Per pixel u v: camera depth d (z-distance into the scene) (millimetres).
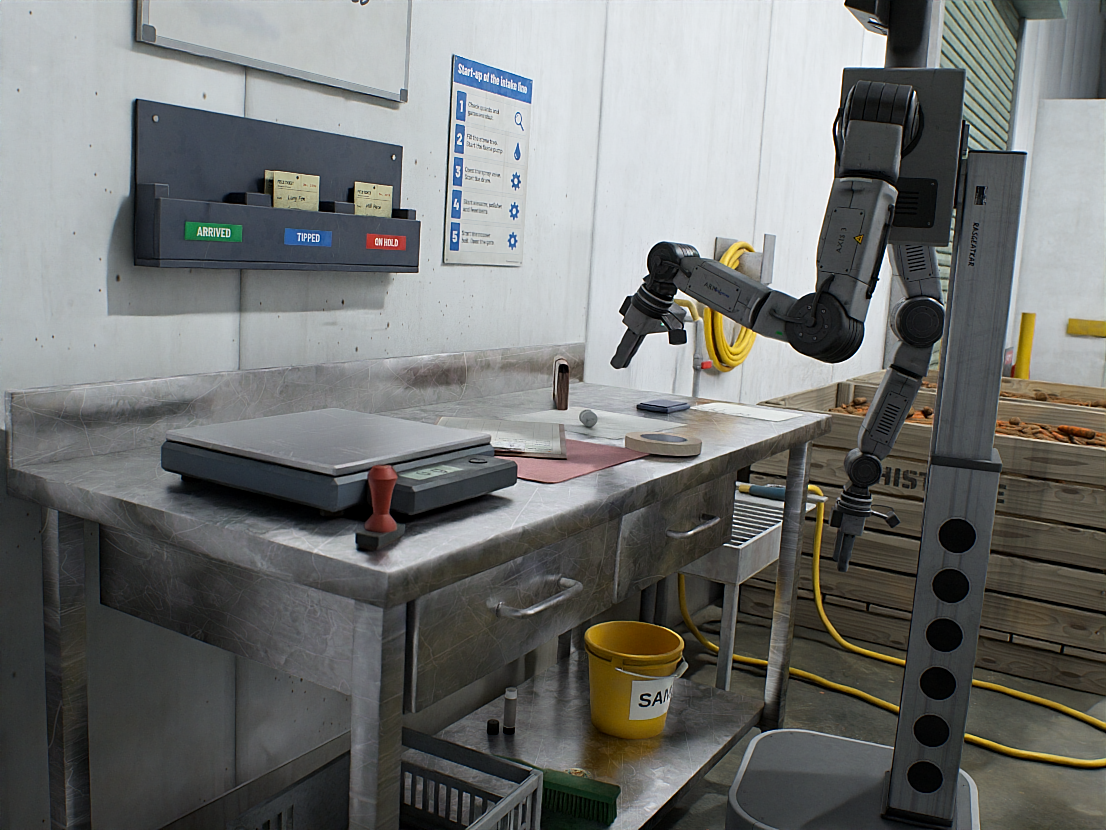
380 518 1073
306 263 1724
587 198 2612
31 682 1441
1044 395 4584
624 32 2666
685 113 3042
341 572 1024
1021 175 1633
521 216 2356
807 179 4079
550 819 1823
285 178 1694
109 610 1541
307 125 1762
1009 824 2298
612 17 2604
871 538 3370
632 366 2952
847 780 1943
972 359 1693
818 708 2879
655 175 2924
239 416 1634
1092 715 2915
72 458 1386
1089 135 9595
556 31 2391
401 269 1934
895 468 3308
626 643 2300
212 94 1582
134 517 1188
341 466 1156
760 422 2094
